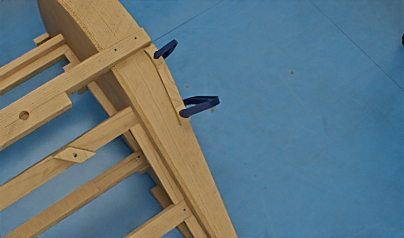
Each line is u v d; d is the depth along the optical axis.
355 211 1.681
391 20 2.021
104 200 1.698
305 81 1.897
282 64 1.928
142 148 1.413
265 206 1.690
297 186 1.720
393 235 1.645
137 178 1.732
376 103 1.857
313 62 1.933
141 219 1.671
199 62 1.932
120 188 1.717
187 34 1.987
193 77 1.903
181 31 1.993
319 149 1.778
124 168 1.515
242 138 1.797
